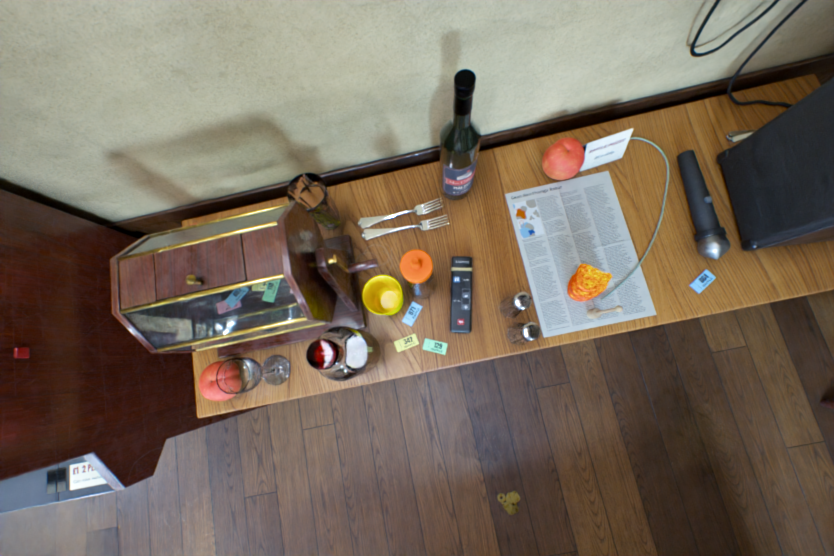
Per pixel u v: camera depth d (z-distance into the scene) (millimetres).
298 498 1516
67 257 650
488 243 716
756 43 630
